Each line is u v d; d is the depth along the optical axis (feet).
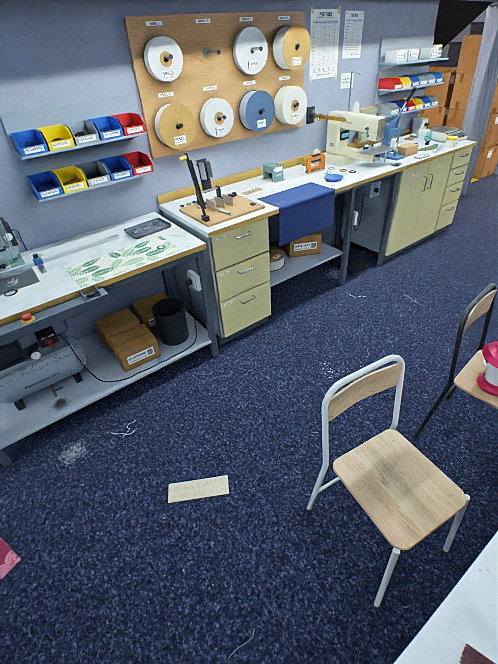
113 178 6.672
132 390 7.847
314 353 8.426
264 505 5.767
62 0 5.574
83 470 6.414
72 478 6.302
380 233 10.994
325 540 5.308
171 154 7.720
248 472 6.225
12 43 5.473
